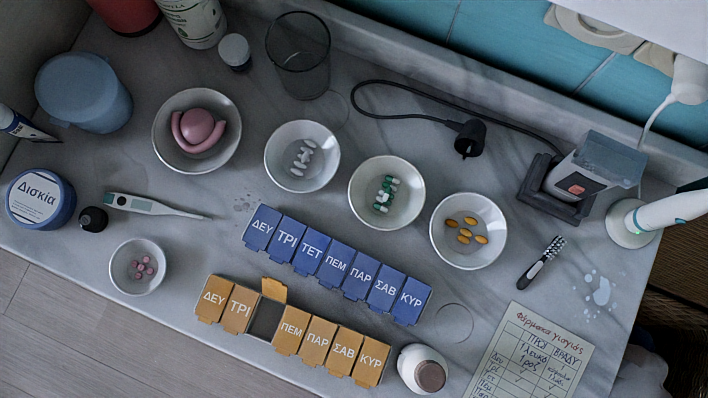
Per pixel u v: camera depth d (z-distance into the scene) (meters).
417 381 0.477
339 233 0.627
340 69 0.665
